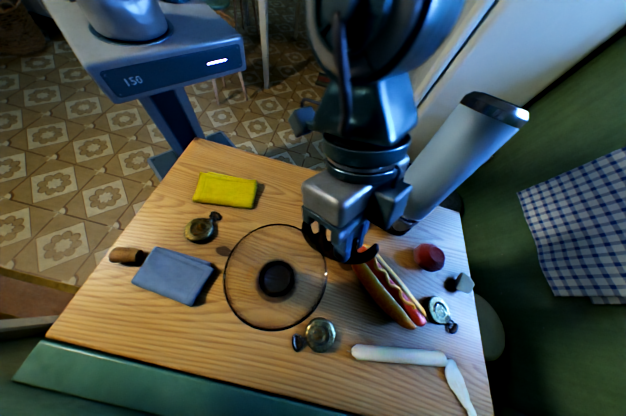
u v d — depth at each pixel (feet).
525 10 2.331
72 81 4.833
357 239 0.783
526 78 2.884
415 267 1.239
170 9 1.643
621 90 2.285
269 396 0.855
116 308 0.908
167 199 1.186
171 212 1.154
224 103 5.324
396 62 0.311
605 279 1.843
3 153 3.748
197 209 1.187
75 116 4.384
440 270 1.256
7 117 4.108
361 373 0.942
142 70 1.387
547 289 2.428
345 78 0.315
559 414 2.061
